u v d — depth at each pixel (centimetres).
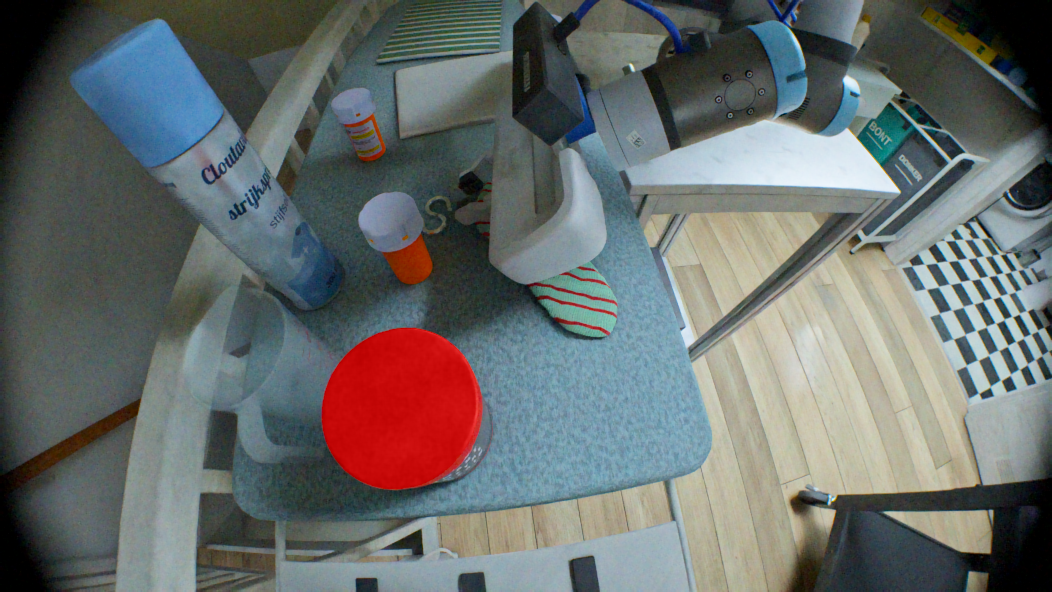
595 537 92.8
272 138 35.5
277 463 21.6
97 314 70.0
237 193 16.3
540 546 91.9
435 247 30.4
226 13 93.1
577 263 22.8
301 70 43.5
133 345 82.0
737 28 35.1
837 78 20.4
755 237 145.9
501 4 59.4
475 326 26.8
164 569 15.3
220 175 14.9
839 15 17.6
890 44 109.3
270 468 21.4
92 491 58.7
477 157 36.1
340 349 25.8
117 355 75.6
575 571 19.5
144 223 88.6
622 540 20.6
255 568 84.2
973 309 128.3
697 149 38.2
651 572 19.6
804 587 81.0
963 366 113.2
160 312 94.5
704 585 84.5
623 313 27.3
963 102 87.7
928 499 52.4
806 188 36.4
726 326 83.8
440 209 32.5
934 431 100.6
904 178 108.6
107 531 59.5
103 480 63.0
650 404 23.9
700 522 93.5
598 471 21.8
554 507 97.1
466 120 38.8
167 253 99.0
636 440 22.8
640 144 21.0
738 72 16.5
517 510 96.8
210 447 102.7
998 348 116.7
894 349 118.8
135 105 9.9
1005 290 135.1
